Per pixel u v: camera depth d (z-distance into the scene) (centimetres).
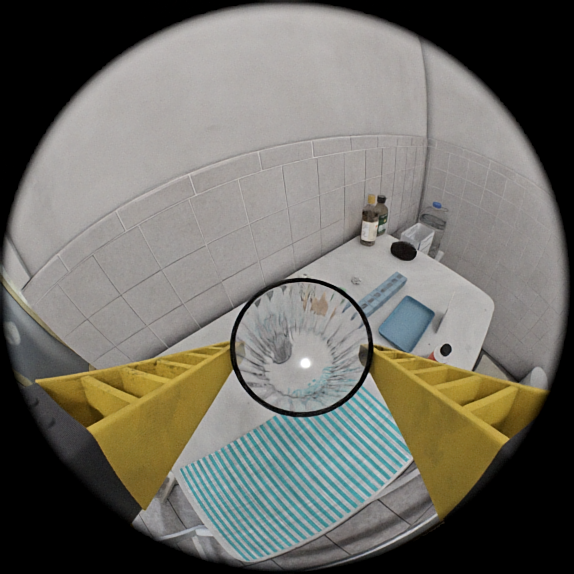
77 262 26.1
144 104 20.3
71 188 19.8
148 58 13.9
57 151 13.9
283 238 55.5
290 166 44.4
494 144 43.6
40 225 17.6
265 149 38.7
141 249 34.4
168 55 15.7
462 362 34.1
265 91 30.7
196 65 20.2
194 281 46.0
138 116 21.1
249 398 37.7
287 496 23.0
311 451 28.9
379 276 56.8
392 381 6.4
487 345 91.7
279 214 50.4
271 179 43.7
